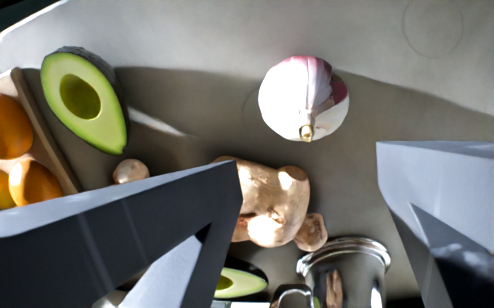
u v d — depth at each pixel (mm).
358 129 232
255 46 205
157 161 277
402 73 200
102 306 392
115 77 205
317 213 265
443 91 201
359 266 282
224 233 61
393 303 380
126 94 240
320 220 261
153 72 226
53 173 286
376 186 262
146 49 215
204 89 230
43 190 272
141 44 213
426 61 191
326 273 289
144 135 262
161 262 51
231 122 244
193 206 50
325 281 283
